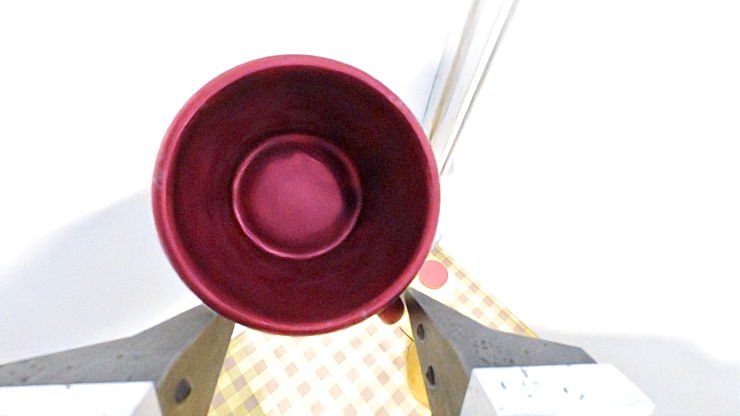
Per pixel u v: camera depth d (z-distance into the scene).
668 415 0.330
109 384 0.058
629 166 0.238
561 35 0.228
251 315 0.089
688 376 0.290
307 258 0.168
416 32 0.230
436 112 0.312
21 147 0.121
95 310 0.205
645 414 0.064
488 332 0.088
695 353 0.274
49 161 0.131
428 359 0.098
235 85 0.082
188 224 0.089
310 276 0.140
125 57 0.124
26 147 0.122
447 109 0.298
